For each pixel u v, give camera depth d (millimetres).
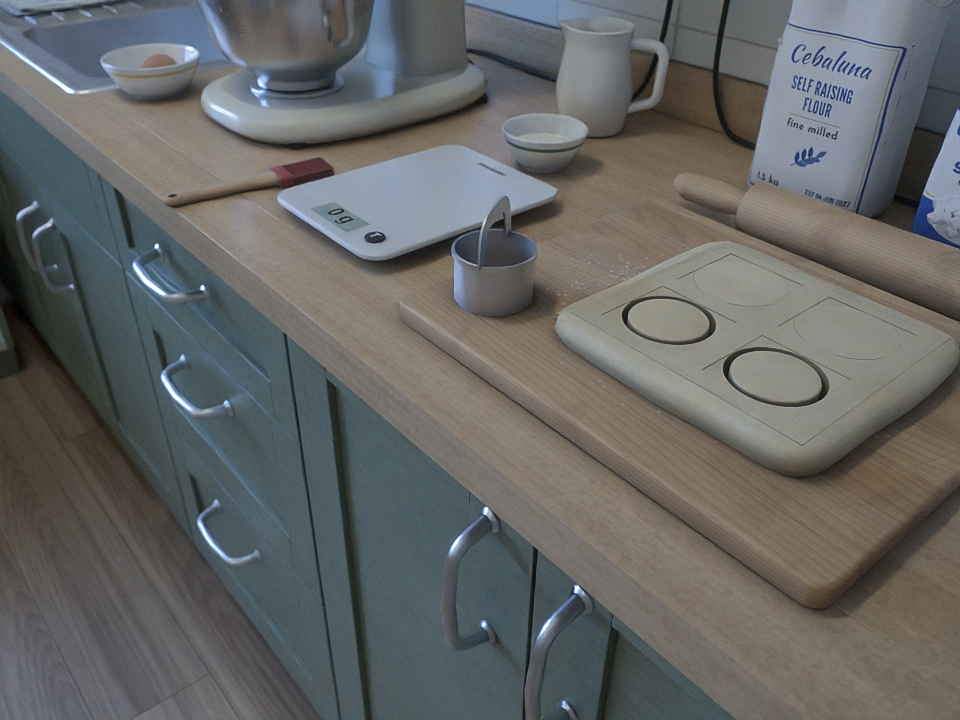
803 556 422
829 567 416
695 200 777
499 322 600
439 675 828
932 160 808
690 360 528
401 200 772
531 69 1168
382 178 814
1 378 2093
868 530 437
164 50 1109
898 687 381
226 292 910
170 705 1363
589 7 1083
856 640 402
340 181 807
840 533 435
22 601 1531
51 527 1682
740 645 399
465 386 567
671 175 874
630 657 550
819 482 466
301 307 650
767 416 482
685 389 505
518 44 1188
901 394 504
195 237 776
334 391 774
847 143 734
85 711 1352
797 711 373
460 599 725
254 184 827
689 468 475
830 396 498
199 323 1002
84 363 1730
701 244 705
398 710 969
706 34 965
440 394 560
